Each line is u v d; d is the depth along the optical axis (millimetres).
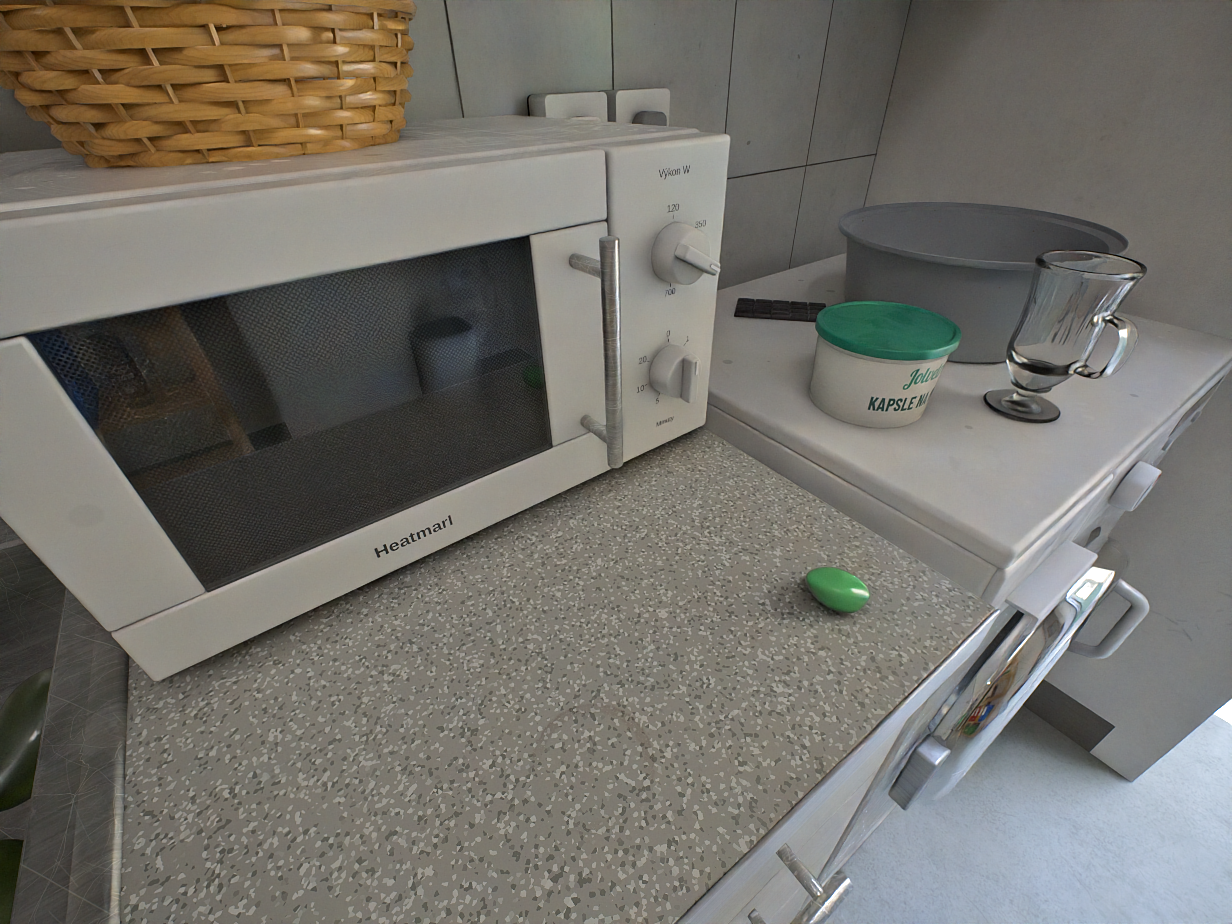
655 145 341
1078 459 477
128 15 250
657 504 443
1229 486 777
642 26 648
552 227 324
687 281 381
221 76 279
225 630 317
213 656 337
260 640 346
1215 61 654
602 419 424
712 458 493
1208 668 874
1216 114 667
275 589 324
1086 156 777
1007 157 851
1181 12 661
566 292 350
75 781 276
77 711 307
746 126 805
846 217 728
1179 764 1061
